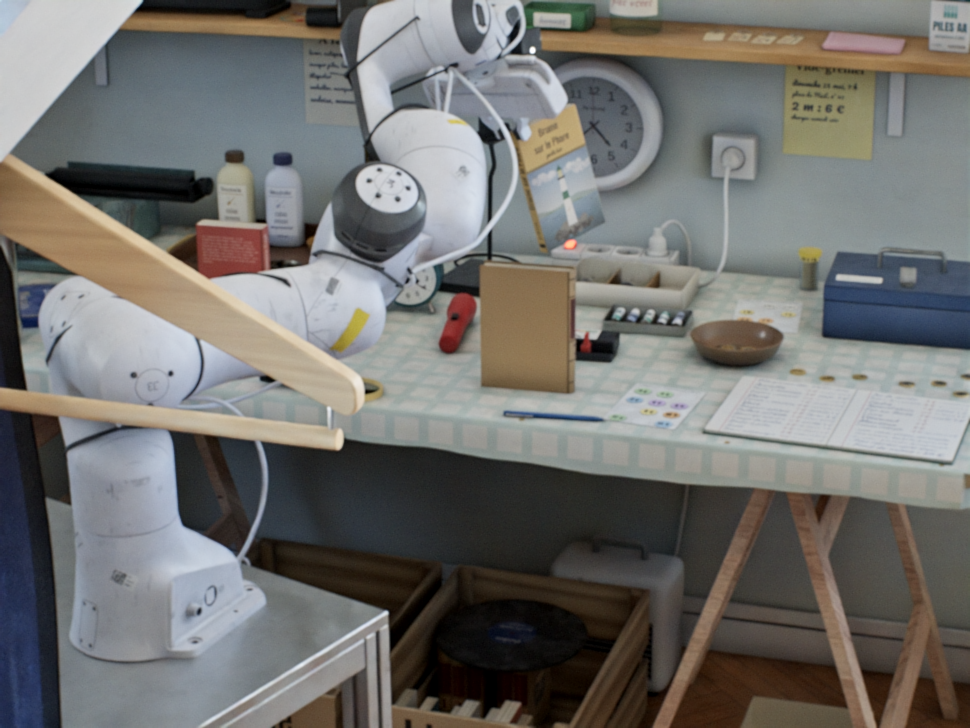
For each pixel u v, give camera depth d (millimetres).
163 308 985
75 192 3601
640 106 3302
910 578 3332
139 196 3562
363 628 2163
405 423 2795
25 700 1175
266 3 3337
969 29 3022
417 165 2259
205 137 3626
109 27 896
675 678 2890
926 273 3081
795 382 2864
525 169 2691
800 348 3019
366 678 2191
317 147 3563
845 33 3124
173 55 3590
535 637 3296
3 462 1121
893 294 3007
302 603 2215
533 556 3709
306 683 2100
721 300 3237
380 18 2450
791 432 2686
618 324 3088
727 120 3315
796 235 3345
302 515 3835
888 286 3021
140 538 2061
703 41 3117
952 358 2972
